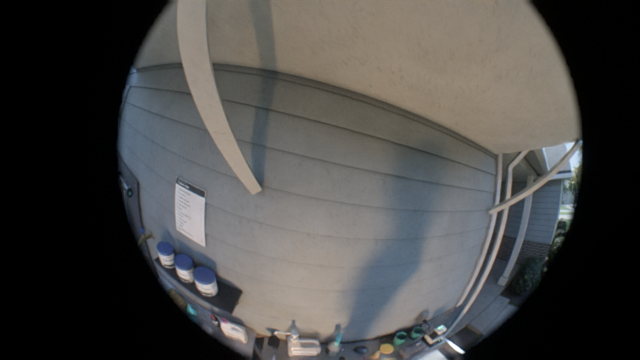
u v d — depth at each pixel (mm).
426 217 644
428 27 242
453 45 261
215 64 466
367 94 615
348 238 542
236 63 479
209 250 367
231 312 208
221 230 406
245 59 455
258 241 445
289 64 485
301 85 573
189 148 405
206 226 385
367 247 553
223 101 477
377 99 638
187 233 336
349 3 230
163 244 205
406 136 660
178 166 378
